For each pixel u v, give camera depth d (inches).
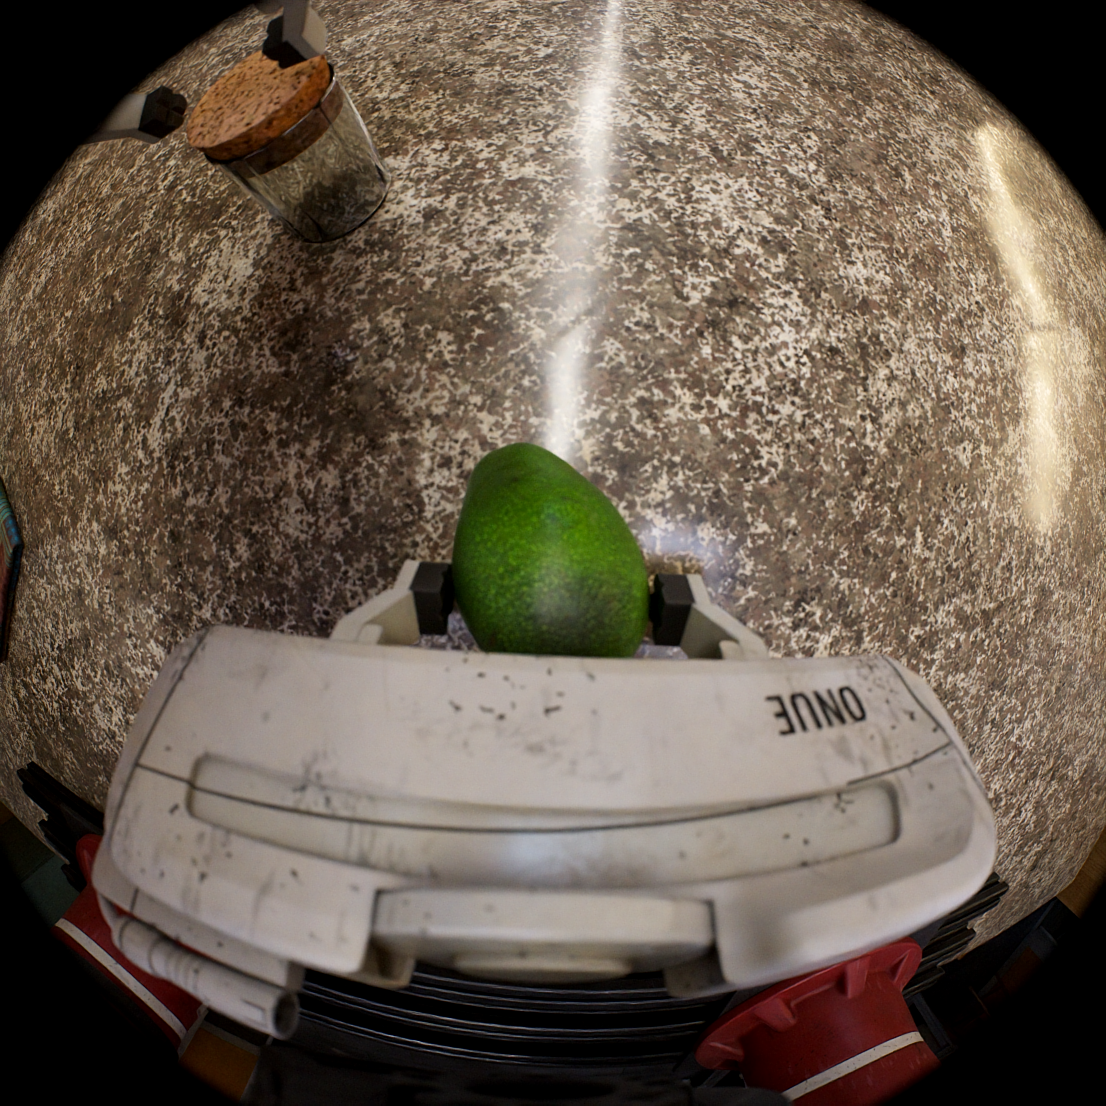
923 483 7.96
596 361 7.69
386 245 7.32
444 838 2.76
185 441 7.77
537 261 7.42
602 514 5.70
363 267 7.38
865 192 7.00
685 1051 9.30
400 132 6.88
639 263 7.42
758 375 7.71
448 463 7.92
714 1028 8.32
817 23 5.86
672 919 2.01
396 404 7.77
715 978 2.36
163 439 7.75
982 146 6.32
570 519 5.42
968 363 7.55
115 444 7.73
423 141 6.94
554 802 2.97
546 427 7.85
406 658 3.97
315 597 8.23
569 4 6.12
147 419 7.67
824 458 7.91
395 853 2.61
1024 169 6.26
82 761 9.04
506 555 5.25
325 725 3.29
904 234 7.13
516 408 7.80
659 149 7.01
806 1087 5.14
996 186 6.58
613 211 7.26
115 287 7.10
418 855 2.63
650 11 6.14
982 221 6.88
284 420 7.77
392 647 4.10
